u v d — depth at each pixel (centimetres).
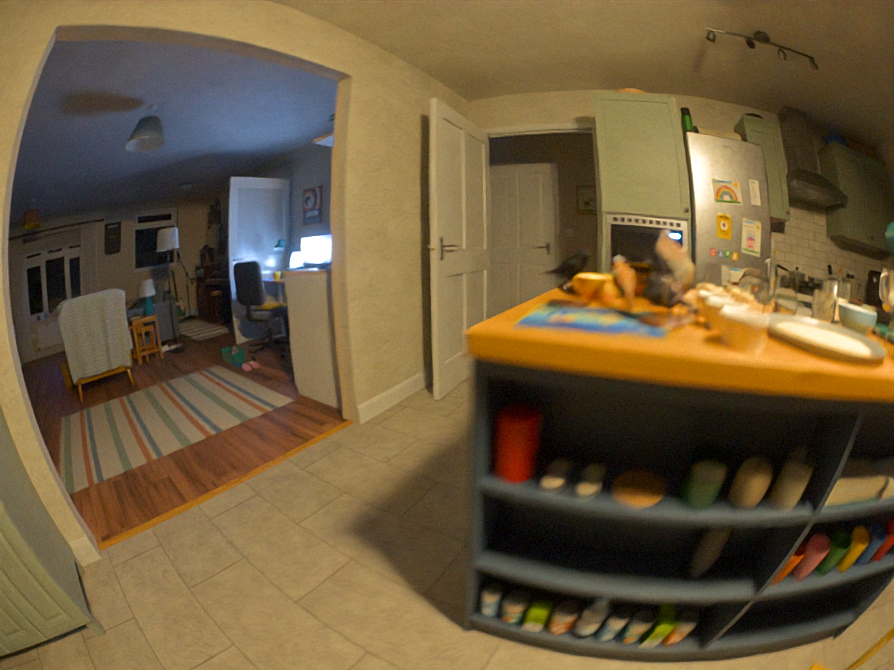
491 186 414.5
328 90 231.8
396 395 236.5
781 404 29.9
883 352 19.9
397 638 68.0
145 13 43.7
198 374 270.8
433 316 229.8
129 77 98.0
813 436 34.2
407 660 59.7
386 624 73.3
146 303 290.3
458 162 238.0
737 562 41.8
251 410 212.7
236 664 43.1
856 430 20.7
